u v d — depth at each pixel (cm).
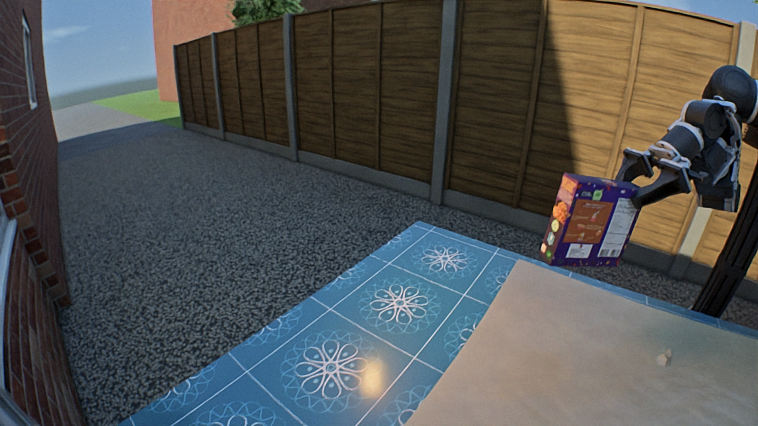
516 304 53.3
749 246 49.0
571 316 50.2
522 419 33.4
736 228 52.5
